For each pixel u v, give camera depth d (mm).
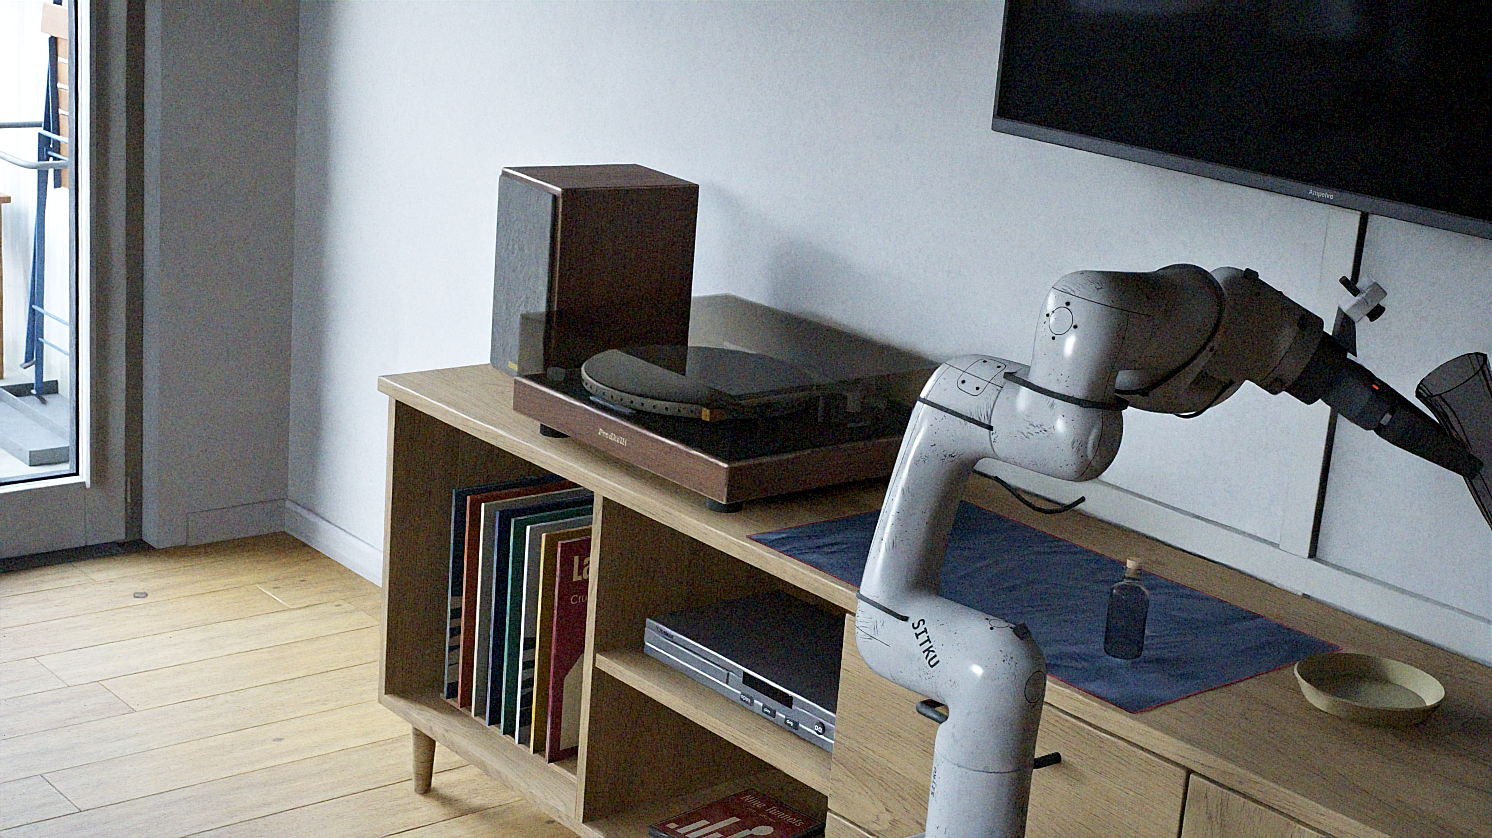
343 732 3421
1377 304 1895
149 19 3921
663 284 3075
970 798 1757
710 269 3237
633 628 2820
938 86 2843
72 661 3605
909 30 2871
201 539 4189
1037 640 2272
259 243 4123
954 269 2859
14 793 3134
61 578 3961
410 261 3862
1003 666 1730
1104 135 2562
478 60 3632
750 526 2560
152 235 4011
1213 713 2121
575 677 2989
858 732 2390
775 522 2582
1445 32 2213
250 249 4114
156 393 4073
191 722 3412
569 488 3180
